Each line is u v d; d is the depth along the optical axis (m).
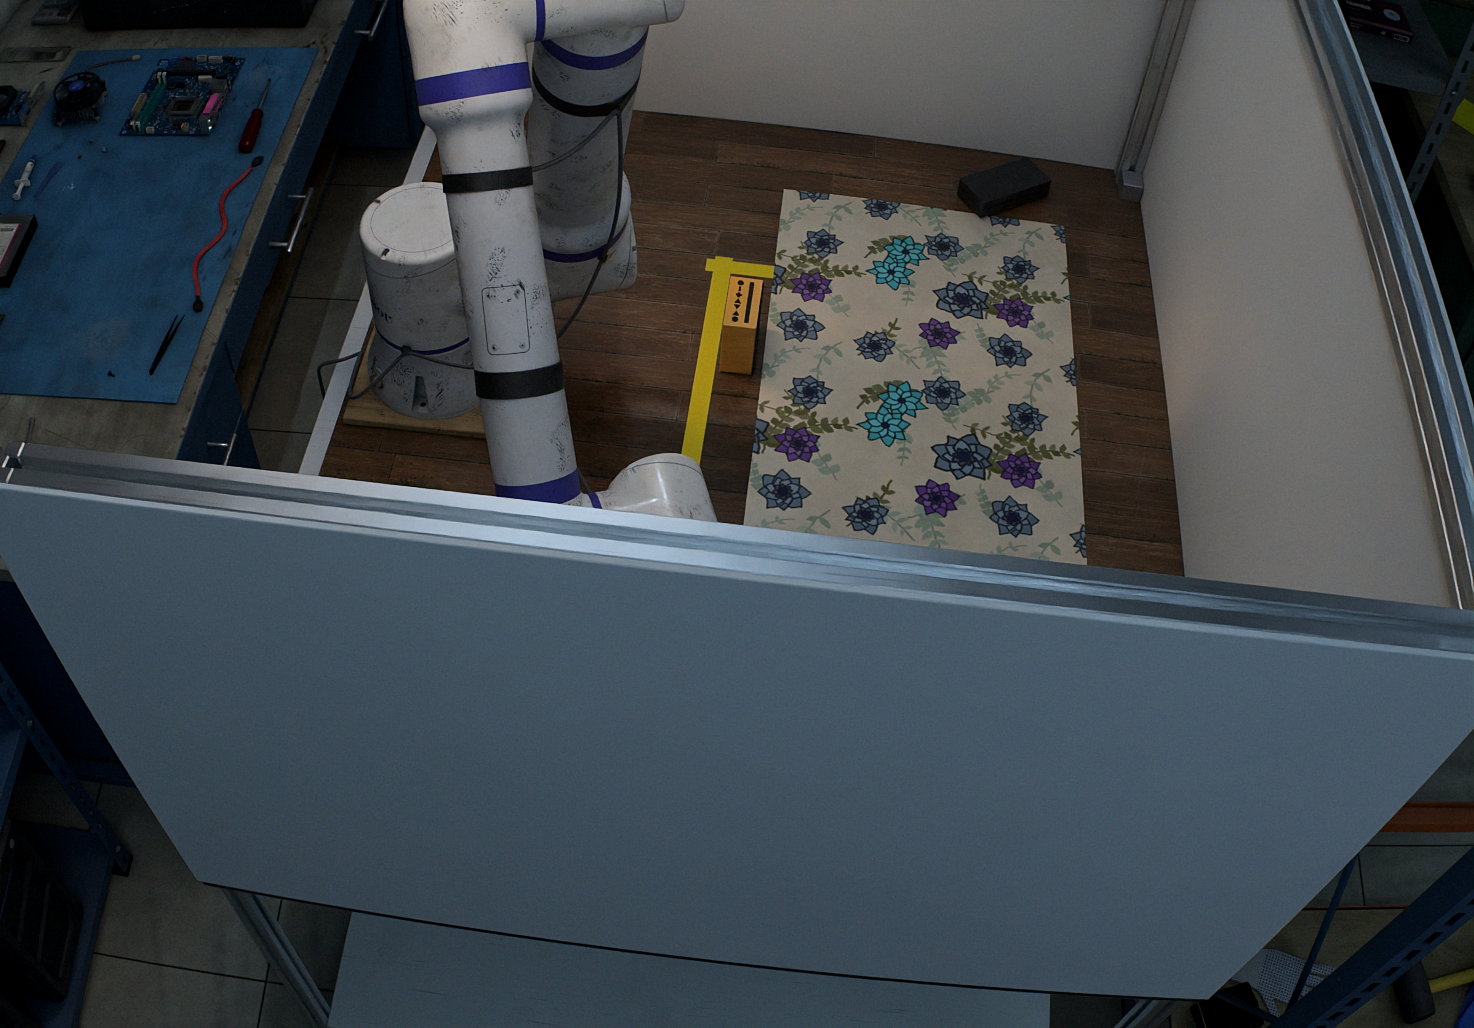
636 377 2.112
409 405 2.015
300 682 1.192
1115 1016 2.420
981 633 1.020
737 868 1.393
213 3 2.522
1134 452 2.076
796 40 2.318
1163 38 2.170
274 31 2.567
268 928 1.801
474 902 1.552
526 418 1.441
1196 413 1.974
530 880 1.479
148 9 2.530
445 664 1.138
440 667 1.143
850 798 1.247
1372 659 0.996
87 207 2.268
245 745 1.306
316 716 1.239
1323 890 2.566
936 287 2.248
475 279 1.404
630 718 1.173
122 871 2.473
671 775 1.247
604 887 1.471
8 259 2.158
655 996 2.192
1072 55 2.270
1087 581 1.011
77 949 2.289
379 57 3.195
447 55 1.322
